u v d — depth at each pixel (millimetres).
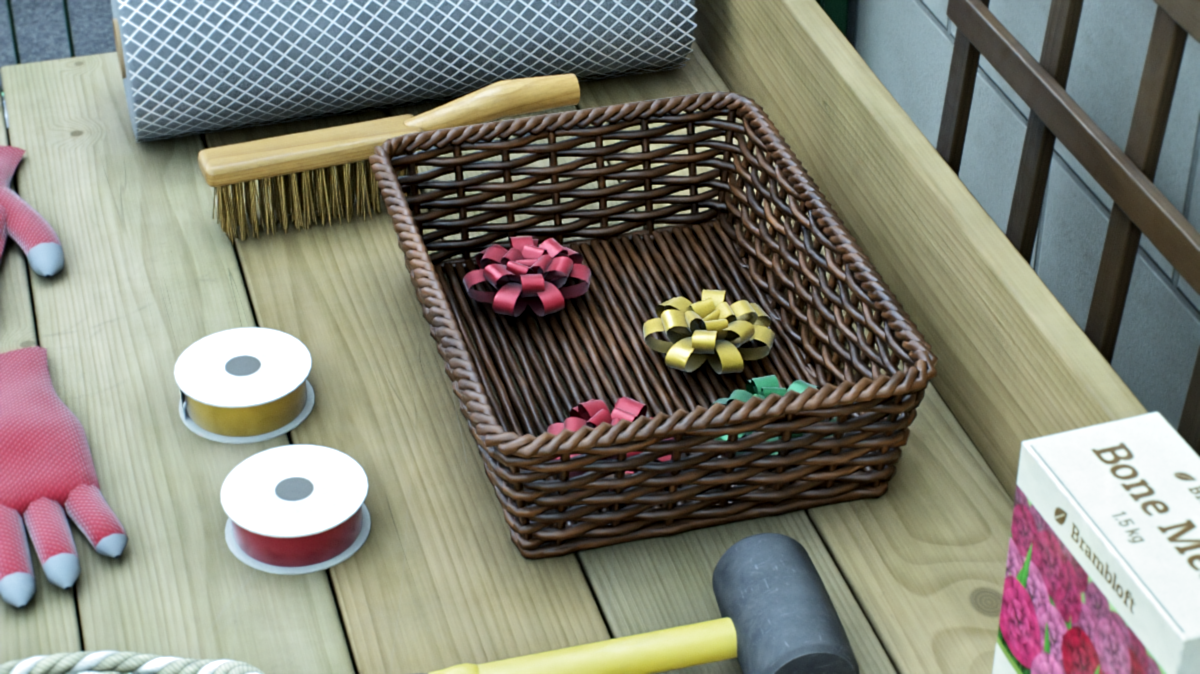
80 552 1316
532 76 1734
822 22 1580
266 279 1551
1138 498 1018
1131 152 1651
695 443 1273
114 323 1508
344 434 1408
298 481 1324
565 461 1256
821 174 1590
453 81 1714
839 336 1413
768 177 1526
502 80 1729
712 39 1789
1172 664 954
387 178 1470
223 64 1638
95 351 1482
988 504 1352
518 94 1611
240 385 1402
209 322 1509
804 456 1310
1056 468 1036
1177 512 1010
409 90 1710
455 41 1682
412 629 1262
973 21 1854
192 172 1668
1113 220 1686
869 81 1509
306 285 1545
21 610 1275
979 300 1353
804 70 1591
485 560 1310
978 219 1367
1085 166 1695
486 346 1488
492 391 1434
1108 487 1024
